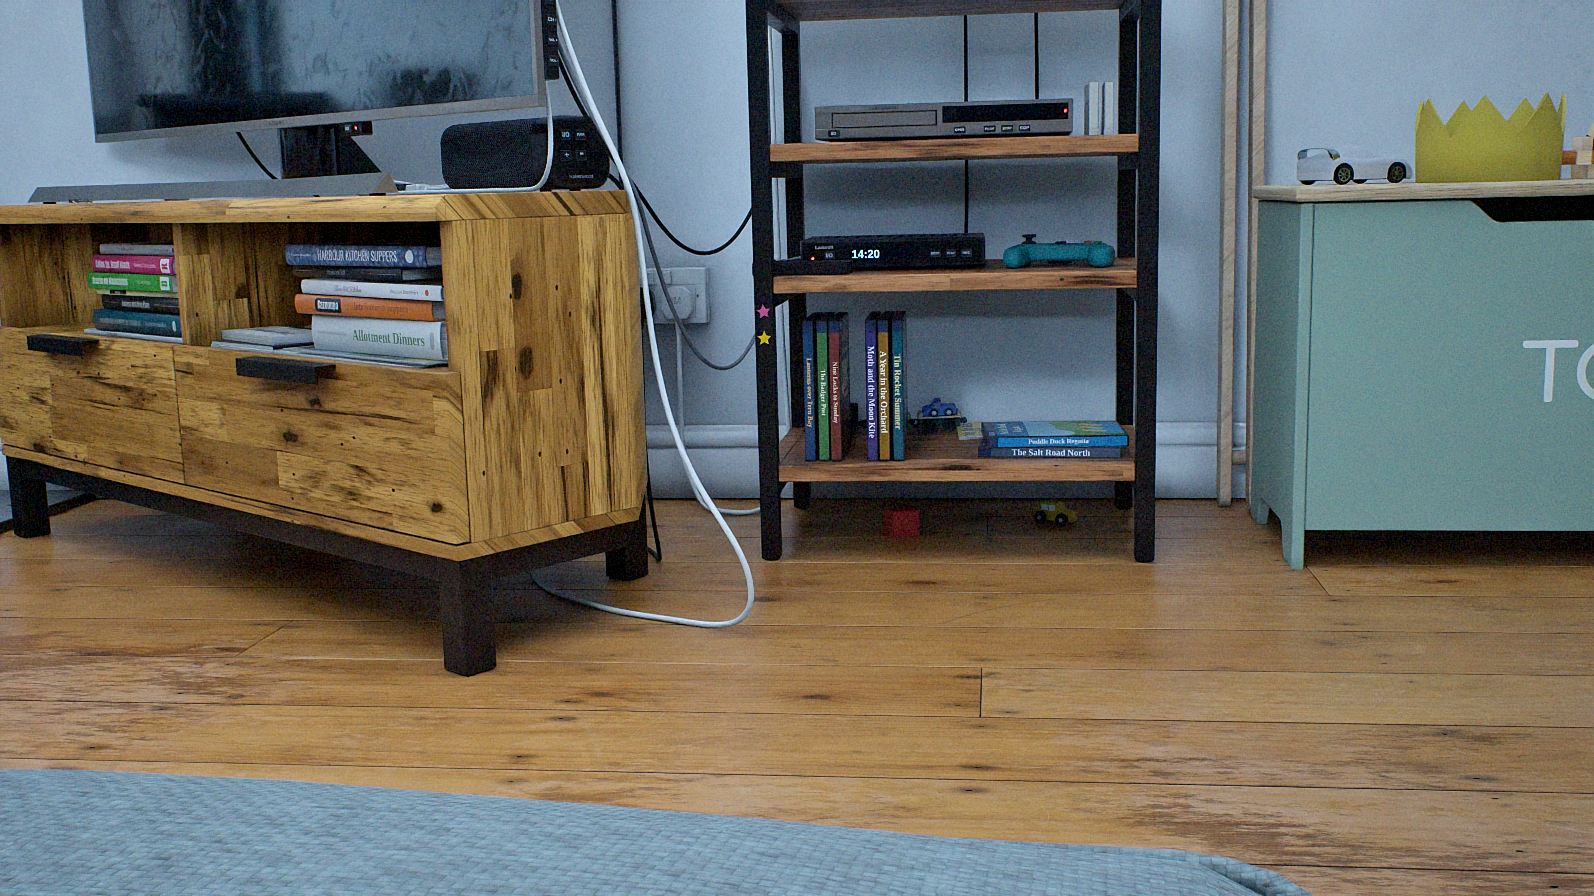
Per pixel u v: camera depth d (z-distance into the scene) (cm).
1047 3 219.3
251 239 201.8
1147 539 204.9
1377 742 138.9
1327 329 195.0
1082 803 127.1
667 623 182.7
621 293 174.6
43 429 226.2
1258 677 157.7
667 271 246.2
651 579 203.4
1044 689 155.7
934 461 209.6
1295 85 233.8
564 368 169.6
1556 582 190.8
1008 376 246.3
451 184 201.4
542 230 165.6
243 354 184.8
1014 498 249.1
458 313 158.7
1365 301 193.9
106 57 242.2
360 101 197.1
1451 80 231.1
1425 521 197.4
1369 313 194.0
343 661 170.8
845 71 241.6
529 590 199.3
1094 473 204.5
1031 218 241.8
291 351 185.6
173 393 197.9
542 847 23.5
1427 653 164.2
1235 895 24.8
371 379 167.4
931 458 212.0
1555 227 189.7
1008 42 237.9
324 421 174.9
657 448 254.0
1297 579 195.3
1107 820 123.6
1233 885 25.3
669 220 248.8
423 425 162.1
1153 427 202.4
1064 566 204.7
